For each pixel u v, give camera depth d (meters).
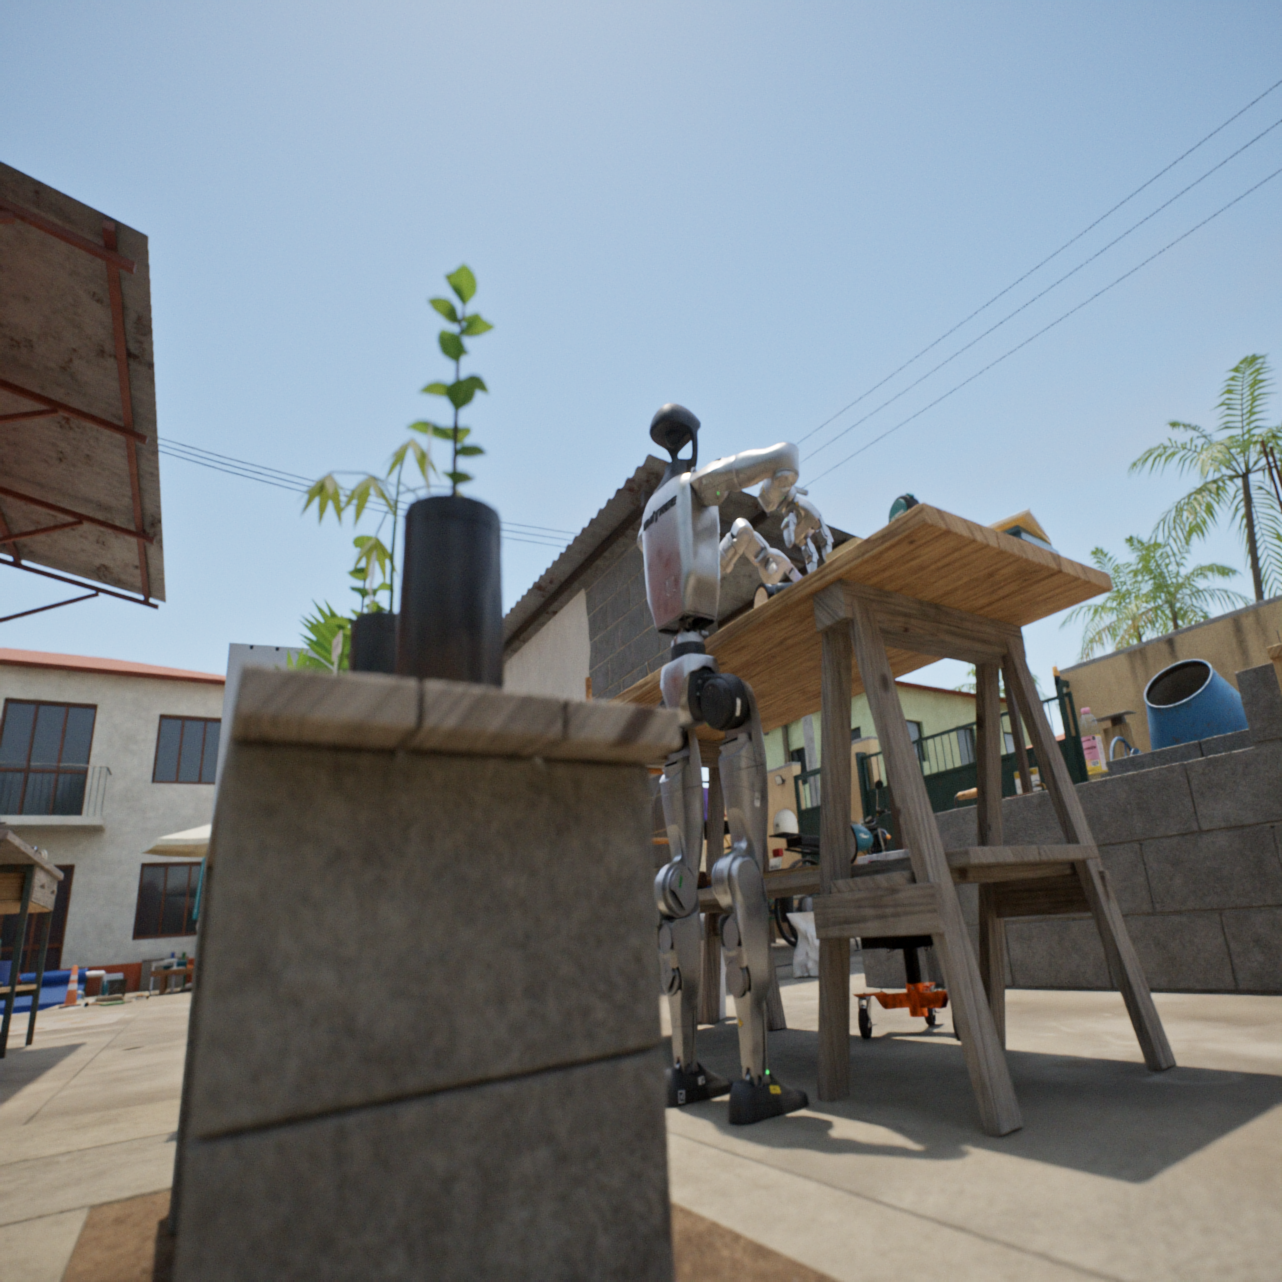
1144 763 2.959
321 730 0.542
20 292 3.179
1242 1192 0.889
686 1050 1.611
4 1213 1.230
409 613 0.673
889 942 2.237
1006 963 3.013
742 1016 1.454
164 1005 8.485
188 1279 0.454
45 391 3.714
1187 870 2.493
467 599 0.676
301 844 0.546
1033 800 2.976
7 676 16.830
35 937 16.139
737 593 7.181
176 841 13.085
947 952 1.278
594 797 0.693
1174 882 2.523
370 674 0.904
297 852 0.543
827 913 1.513
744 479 1.676
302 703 0.514
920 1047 1.961
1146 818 2.615
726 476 1.694
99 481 4.389
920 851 1.344
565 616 6.849
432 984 0.574
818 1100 1.506
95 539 5.003
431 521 0.690
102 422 3.768
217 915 0.507
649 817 0.723
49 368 3.592
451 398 0.765
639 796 0.722
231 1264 0.467
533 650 7.466
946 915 1.307
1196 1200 0.878
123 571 5.375
